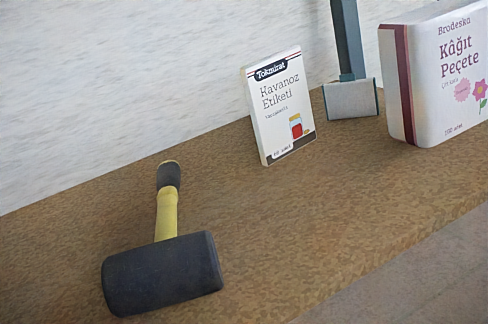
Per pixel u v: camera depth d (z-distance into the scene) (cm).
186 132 85.9
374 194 52.9
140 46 78.2
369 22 99.1
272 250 47.8
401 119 61.0
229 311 41.2
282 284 42.8
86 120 77.1
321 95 88.4
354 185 55.7
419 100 57.1
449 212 47.3
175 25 80.1
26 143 73.8
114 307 40.8
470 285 78.1
